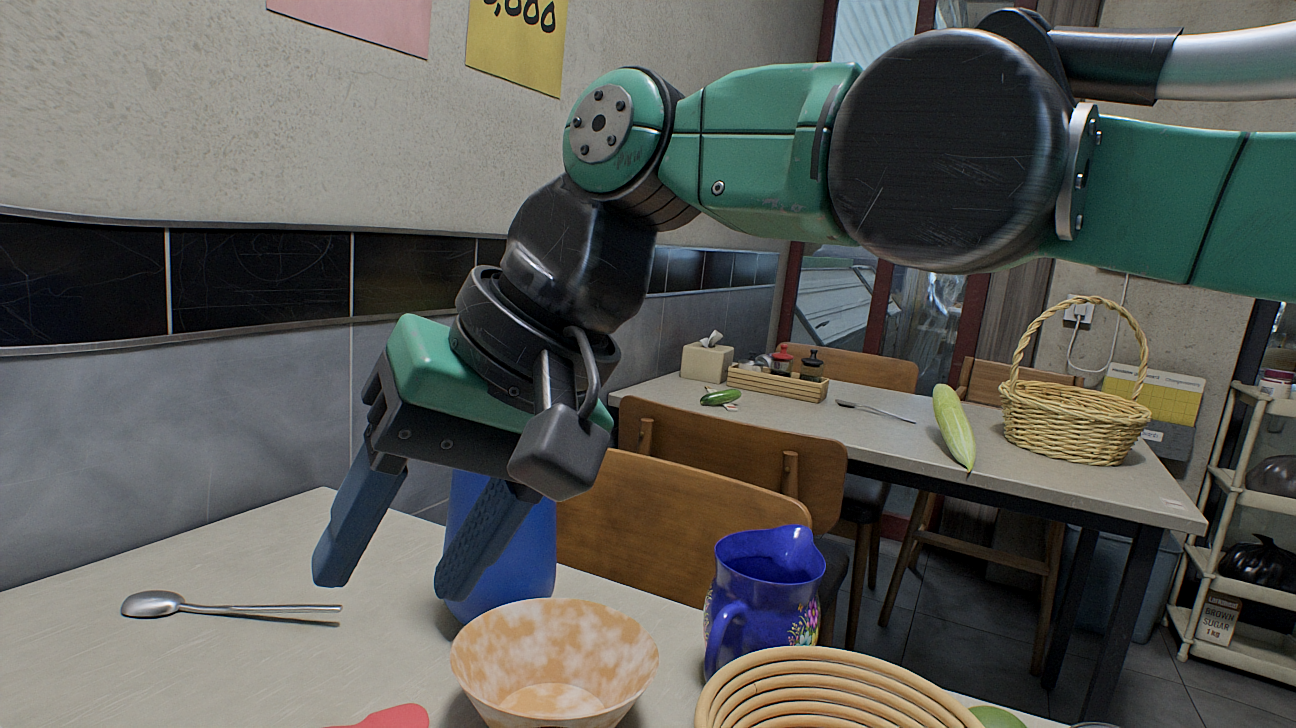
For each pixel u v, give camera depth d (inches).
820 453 48.84
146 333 27.73
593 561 41.46
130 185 26.38
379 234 38.11
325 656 23.63
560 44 49.49
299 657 23.36
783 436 49.13
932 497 99.93
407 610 27.02
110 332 26.47
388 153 37.91
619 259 8.89
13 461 24.77
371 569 29.70
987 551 81.89
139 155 26.46
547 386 8.14
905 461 55.26
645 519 40.24
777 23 88.32
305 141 33.10
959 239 5.90
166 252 27.83
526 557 24.64
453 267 43.84
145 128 26.48
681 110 7.90
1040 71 5.43
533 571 24.95
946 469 54.11
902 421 66.83
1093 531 72.61
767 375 71.92
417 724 20.82
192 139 28.11
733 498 37.80
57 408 25.43
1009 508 54.54
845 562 63.37
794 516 35.85
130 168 26.28
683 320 78.58
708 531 38.56
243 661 22.67
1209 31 81.89
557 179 8.85
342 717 20.87
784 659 20.77
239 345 31.82
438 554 31.65
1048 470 55.79
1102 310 91.48
